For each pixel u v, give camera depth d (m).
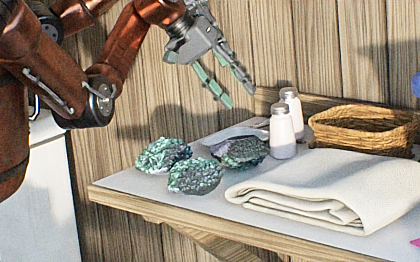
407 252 1.831
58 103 2.099
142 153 2.303
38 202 2.965
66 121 2.178
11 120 2.037
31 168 2.933
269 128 2.537
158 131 2.912
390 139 2.174
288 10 2.504
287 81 2.564
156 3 2.398
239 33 2.625
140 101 2.929
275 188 2.012
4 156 2.036
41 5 2.494
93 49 3.002
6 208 2.890
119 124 3.013
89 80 2.159
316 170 2.083
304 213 1.974
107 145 3.073
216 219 2.050
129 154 3.018
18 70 1.980
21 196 2.921
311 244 1.904
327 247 1.883
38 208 2.968
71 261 3.078
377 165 2.027
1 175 2.038
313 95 2.502
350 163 2.099
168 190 2.185
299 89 2.546
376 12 2.340
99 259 3.243
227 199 2.108
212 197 2.156
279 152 2.318
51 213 3.003
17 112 2.053
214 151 2.274
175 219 2.127
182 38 2.433
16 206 2.913
